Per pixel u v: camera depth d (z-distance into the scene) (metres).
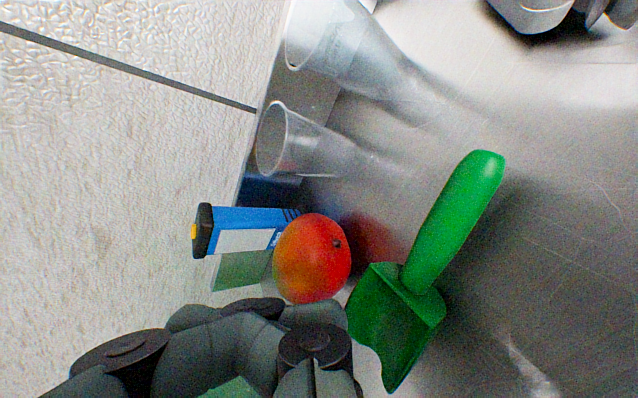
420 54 0.203
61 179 0.231
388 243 0.217
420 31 0.205
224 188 0.332
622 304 0.106
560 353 0.121
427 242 0.145
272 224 0.284
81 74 0.194
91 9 0.177
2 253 0.244
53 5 0.167
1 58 0.170
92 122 0.216
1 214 0.224
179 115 0.248
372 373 0.221
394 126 0.221
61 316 0.325
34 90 0.187
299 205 0.342
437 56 0.190
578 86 0.123
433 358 0.175
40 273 0.275
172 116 0.246
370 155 0.244
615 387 0.106
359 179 0.255
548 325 0.125
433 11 0.196
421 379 0.181
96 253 0.295
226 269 0.397
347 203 0.269
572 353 0.118
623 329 0.105
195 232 0.247
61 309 0.318
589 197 0.117
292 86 0.261
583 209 0.118
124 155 0.245
